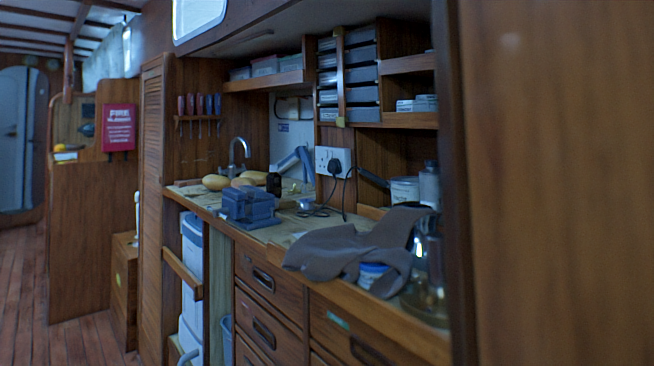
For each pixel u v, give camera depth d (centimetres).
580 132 28.8
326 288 69.0
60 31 310.8
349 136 115.3
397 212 78.9
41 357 190.5
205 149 173.8
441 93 45.1
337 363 69.5
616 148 26.2
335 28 117.3
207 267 125.5
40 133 458.3
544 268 32.1
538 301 32.7
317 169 123.4
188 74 172.2
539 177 32.5
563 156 30.3
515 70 35.1
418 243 77.4
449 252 43.6
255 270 95.2
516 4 35.0
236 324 104.8
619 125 26.0
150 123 187.9
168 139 164.8
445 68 44.7
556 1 30.8
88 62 395.3
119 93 250.4
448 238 43.7
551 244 31.4
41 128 456.2
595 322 27.7
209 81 177.6
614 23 26.3
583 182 28.6
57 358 189.5
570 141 29.7
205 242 125.8
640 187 24.7
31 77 512.4
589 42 28.1
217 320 126.1
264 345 91.6
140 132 201.3
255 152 188.1
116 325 214.0
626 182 25.6
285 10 97.9
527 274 33.8
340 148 115.6
